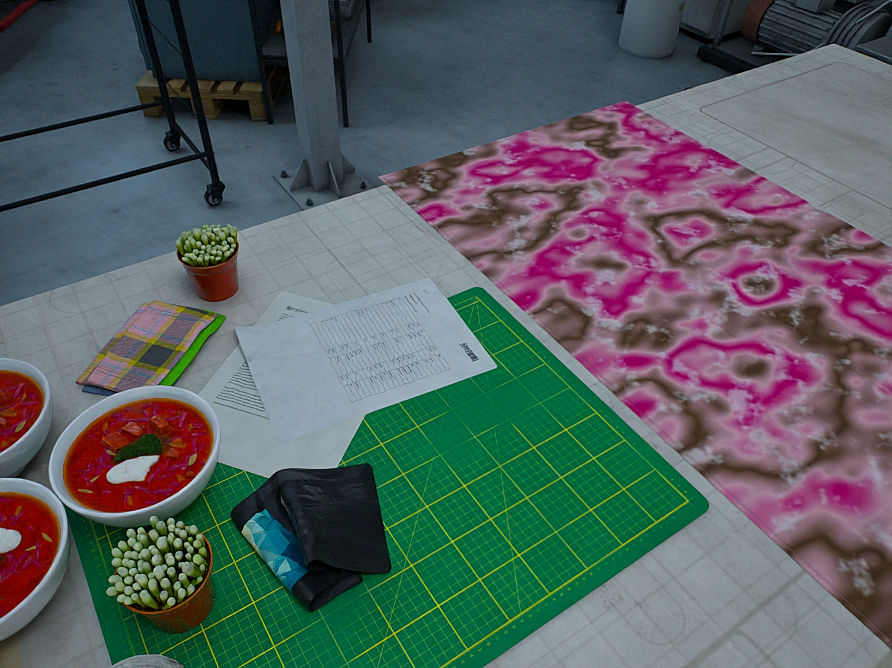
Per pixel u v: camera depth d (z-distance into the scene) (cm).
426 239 111.1
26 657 62.9
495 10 417.2
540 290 102.5
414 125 308.0
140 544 61.3
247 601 66.9
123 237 241.9
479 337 94.6
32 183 265.2
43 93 320.6
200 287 96.5
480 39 383.2
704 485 78.4
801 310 100.8
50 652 63.3
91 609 66.2
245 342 91.6
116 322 95.1
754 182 126.5
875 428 85.1
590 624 66.5
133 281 101.6
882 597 69.2
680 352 93.8
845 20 316.2
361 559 68.3
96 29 378.2
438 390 87.4
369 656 63.5
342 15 315.4
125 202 257.6
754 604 68.4
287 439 81.0
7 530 63.7
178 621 62.2
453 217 115.7
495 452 80.6
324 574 68.1
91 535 71.5
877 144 138.7
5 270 227.1
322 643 64.2
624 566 70.7
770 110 148.5
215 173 249.3
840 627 67.0
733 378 90.5
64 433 70.6
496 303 99.8
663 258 109.0
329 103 243.8
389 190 121.4
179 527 62.7
